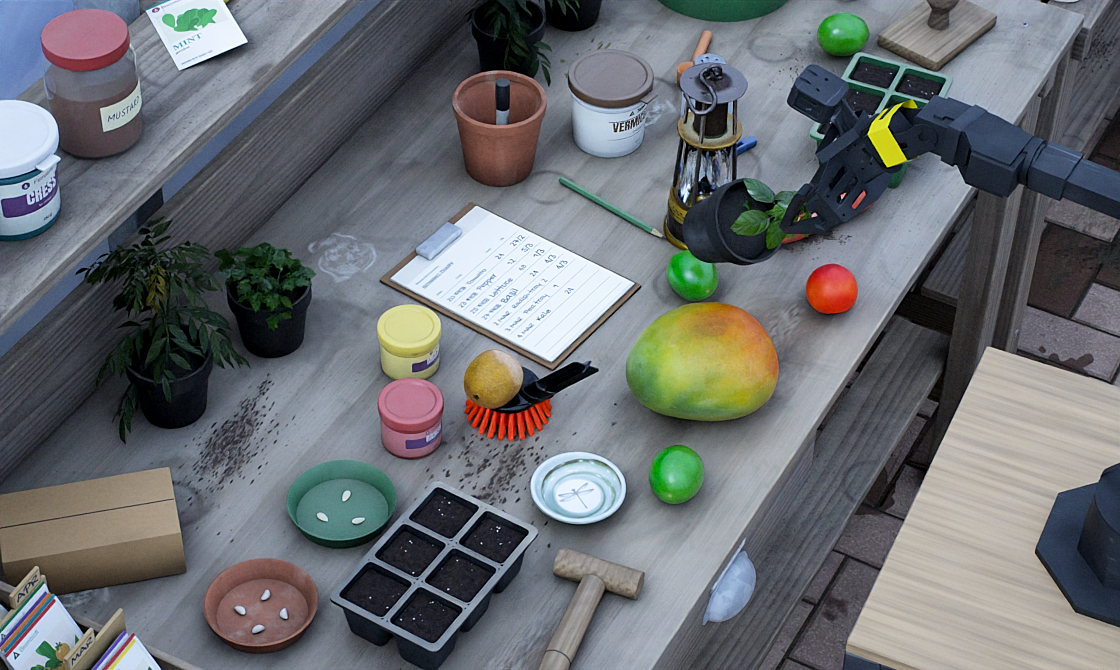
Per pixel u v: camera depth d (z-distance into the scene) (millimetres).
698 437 2419
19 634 2076
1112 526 2312
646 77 2721
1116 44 3982
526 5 2858
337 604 2175
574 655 2186
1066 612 2336
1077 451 2502
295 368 2484
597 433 2420
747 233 2382
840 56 2915
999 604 2342
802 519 3133
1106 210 2130
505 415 2410
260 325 2451
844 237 2659
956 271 3541
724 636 2981
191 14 2384
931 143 2185
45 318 2344
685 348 2362
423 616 2170
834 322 2553
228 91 2307
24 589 2080
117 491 2265
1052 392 2569
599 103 2692
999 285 3266
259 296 2426
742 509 2345
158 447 2394
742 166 2750
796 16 2977
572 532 2318
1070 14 2991
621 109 2700
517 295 2564
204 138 2266
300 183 2701
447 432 2418
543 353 2497
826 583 3395
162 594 2249
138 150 2236
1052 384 2578
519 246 2625
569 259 2610
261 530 2313
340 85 2705
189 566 2276
